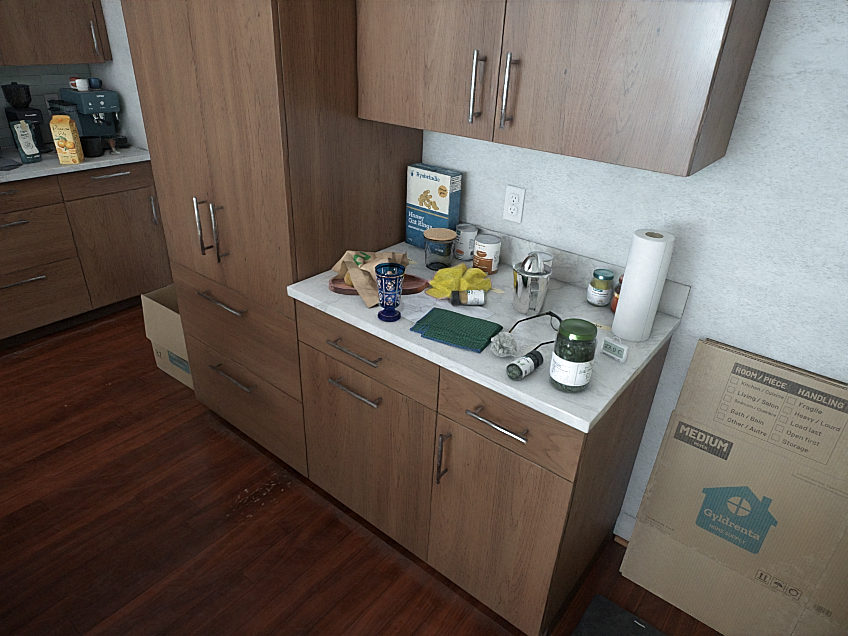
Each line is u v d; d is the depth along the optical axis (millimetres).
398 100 1574
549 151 1346
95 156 3017
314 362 1793
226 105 1609
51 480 2181
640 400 1599
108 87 3266
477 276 1778
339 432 1846
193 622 1700
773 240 1406
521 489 1404
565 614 1771
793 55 1253
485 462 1452
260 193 1655
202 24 1548
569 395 1252
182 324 2316
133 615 1711
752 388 1516
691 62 1096
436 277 1778
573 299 1692
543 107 1317
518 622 1602
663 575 1810
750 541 1614
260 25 1406
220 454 2346
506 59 1289
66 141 2826
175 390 2725
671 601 1815
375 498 1850
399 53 1517
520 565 1509
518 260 1884
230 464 2297
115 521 2020
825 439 1437
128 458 2304
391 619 1733
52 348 3012
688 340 1632
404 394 1563
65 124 2789
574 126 1286
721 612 1718
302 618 1725
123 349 3031
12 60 2770
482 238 1806
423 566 1906
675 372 1692
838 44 1200
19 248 2808
